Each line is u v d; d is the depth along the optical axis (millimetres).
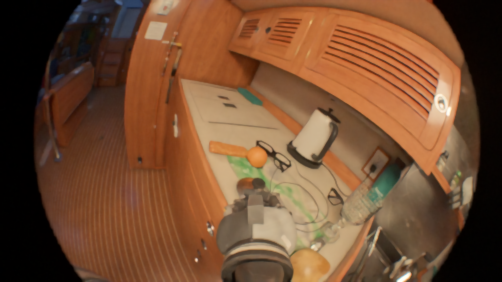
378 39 256
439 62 93
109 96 1679
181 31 709
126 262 415
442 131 128
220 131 549
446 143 196
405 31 162
